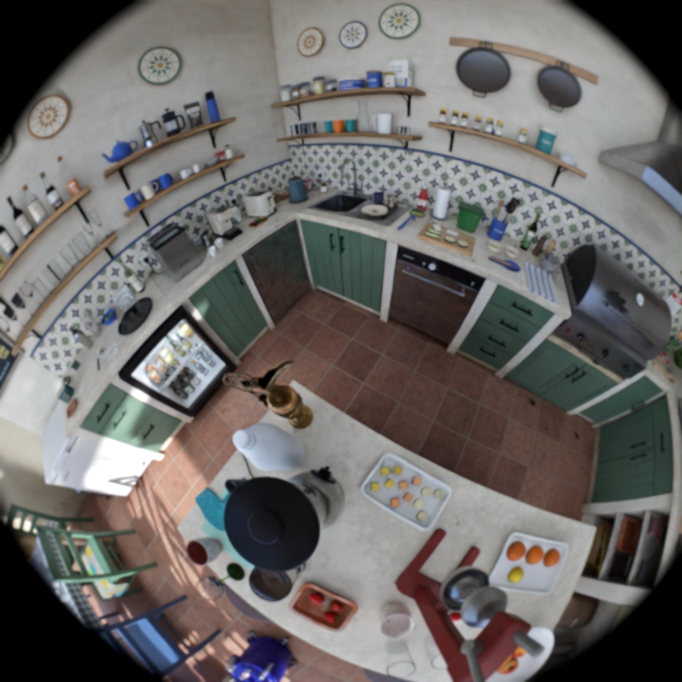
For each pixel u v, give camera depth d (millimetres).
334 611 289
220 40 514
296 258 1877
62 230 501
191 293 1117
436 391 1614
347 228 1429
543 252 1215
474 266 1101
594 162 562
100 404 724
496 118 783
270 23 602
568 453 1135
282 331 2020
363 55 782
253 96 1093
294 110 1317
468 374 1678
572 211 874
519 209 1133
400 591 316
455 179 1265
